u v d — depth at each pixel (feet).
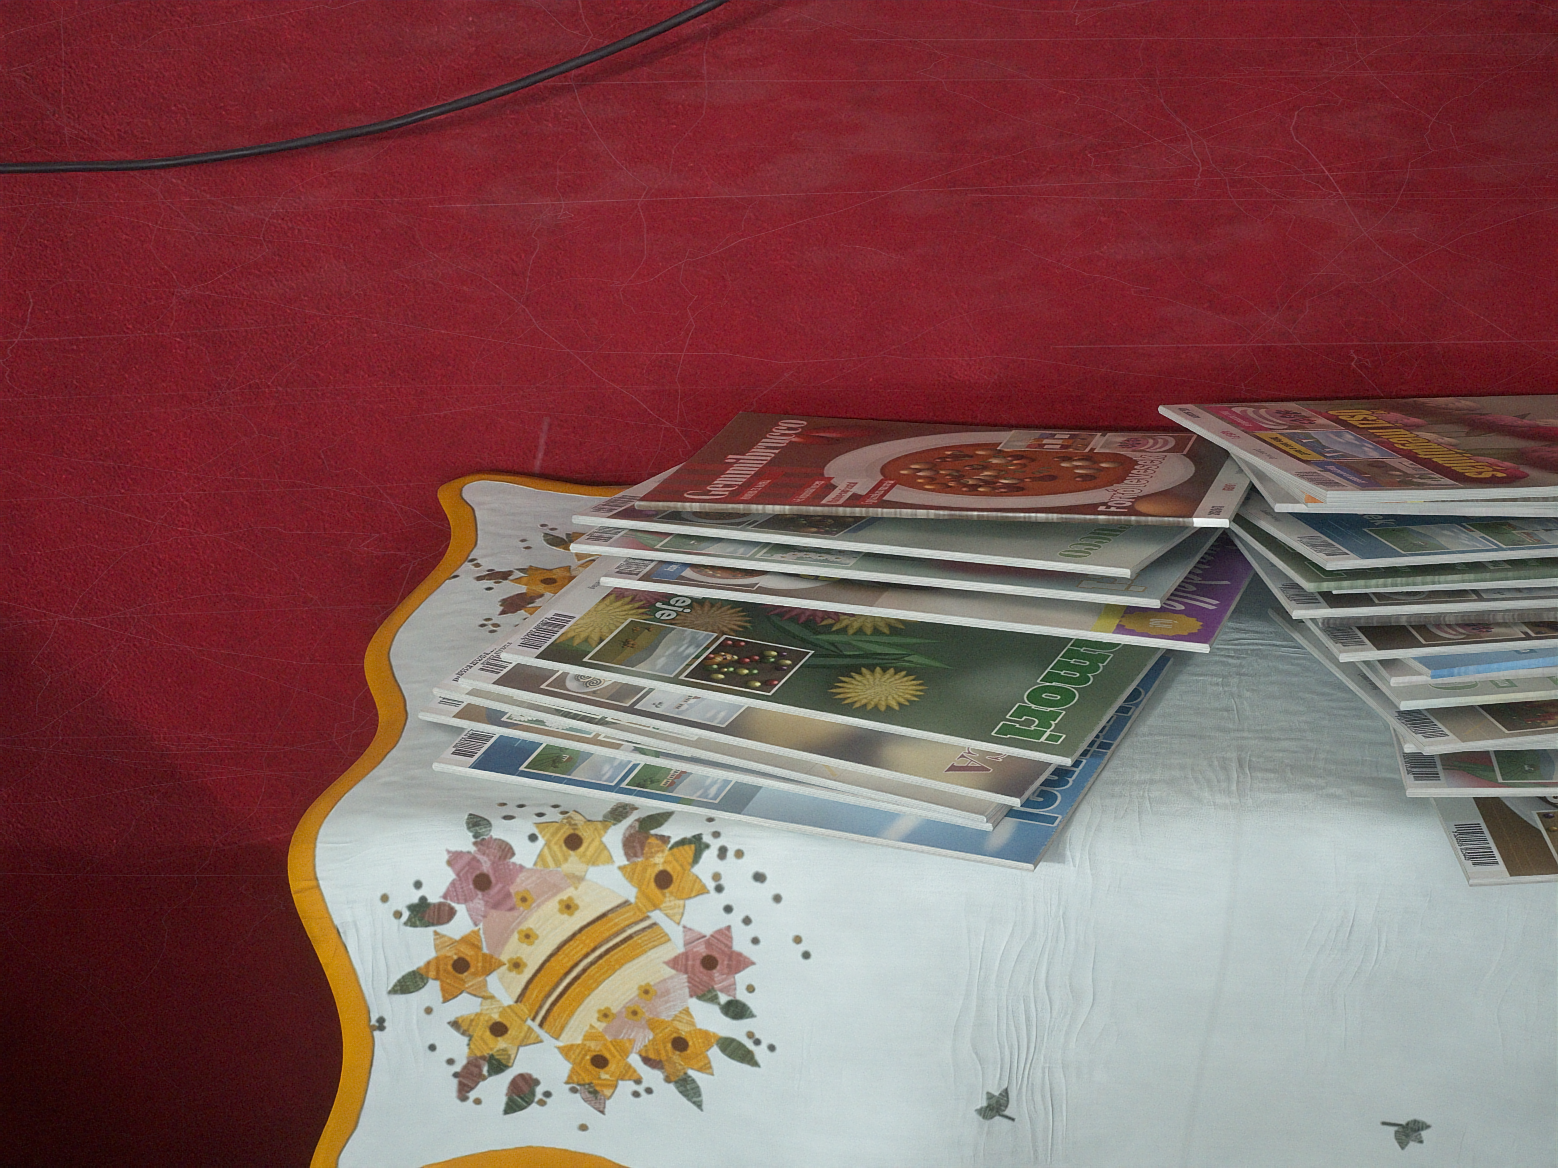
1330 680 5.715
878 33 6.223
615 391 6.501
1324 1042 5.425
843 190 6.341
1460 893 5.313
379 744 5.645
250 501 6.596
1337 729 5.569
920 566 5.701
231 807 6.859
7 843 6.894
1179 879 5.308
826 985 5.340
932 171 6.326
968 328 6.447
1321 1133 5.507
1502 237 6.369
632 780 5.452
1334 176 6.325
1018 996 5.357
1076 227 6.367
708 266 6.401
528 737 5.571
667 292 6.422
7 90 6.275
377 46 6.238
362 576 6.657
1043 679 5.597
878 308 6.432
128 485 6.584
